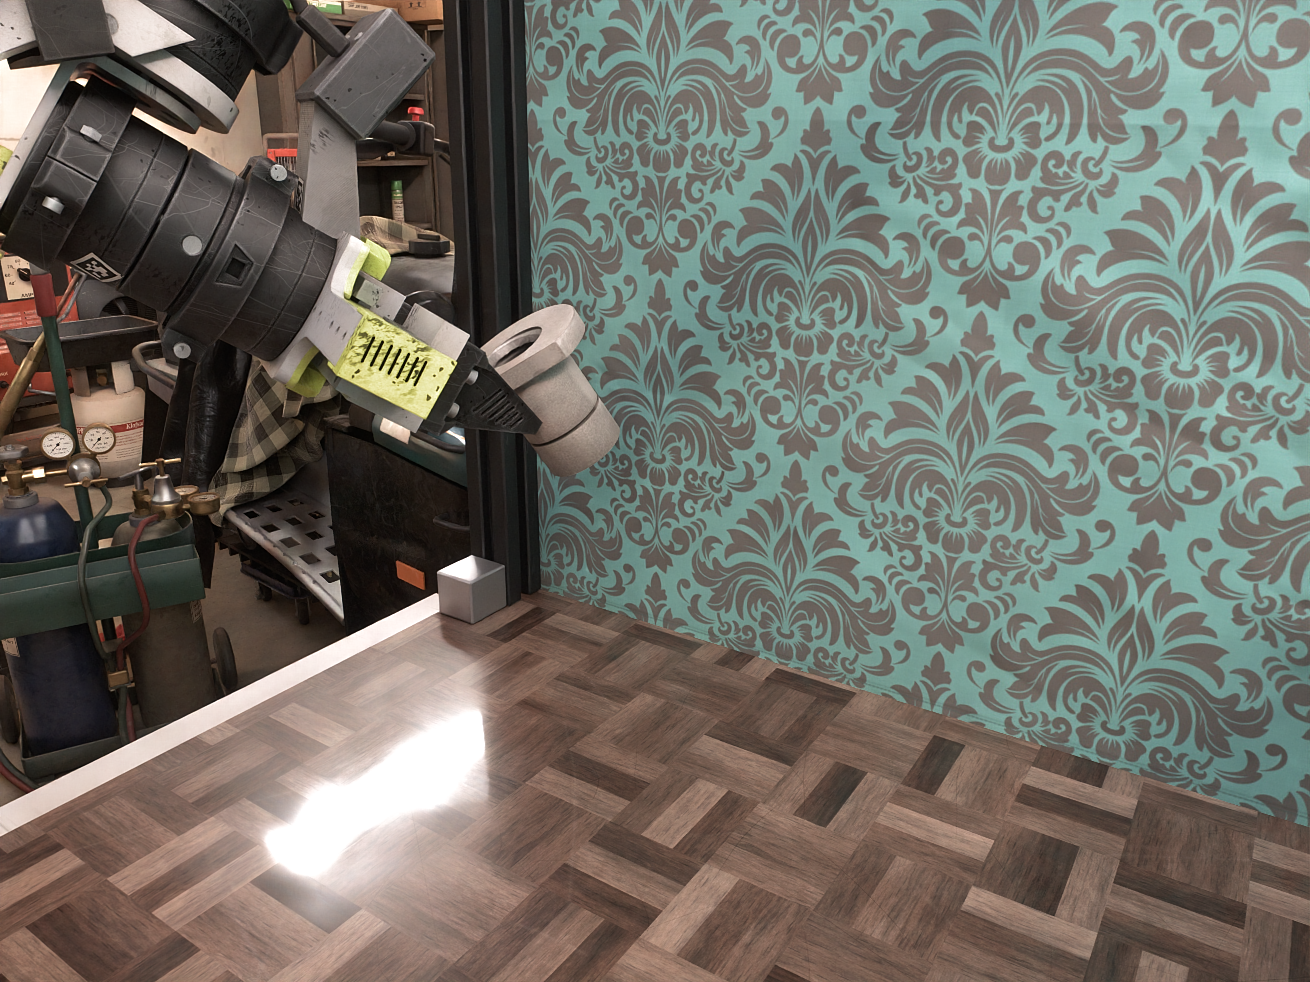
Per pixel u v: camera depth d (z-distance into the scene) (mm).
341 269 350
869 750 595
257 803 537
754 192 603
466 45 651
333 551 2407
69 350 3334
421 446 1537
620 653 704
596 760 581
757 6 569
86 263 320
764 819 532
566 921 460
